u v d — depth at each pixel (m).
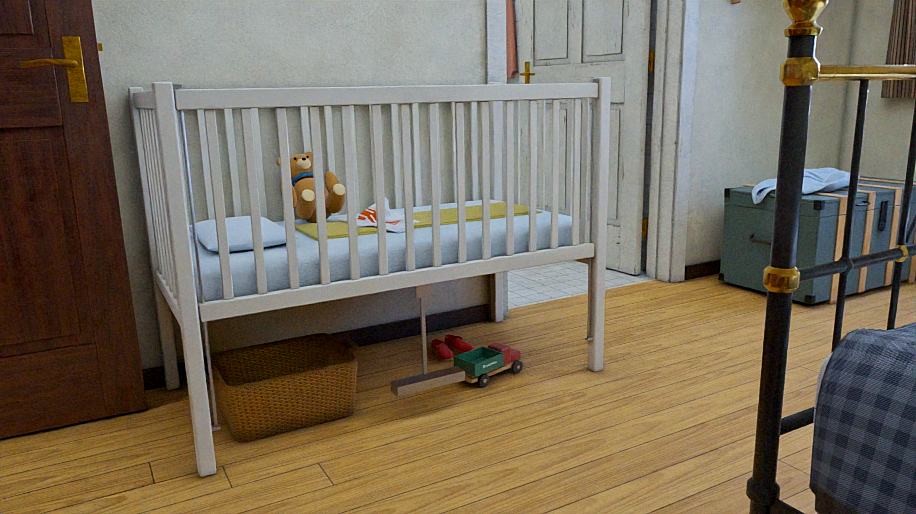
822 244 2.898
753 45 3.371
